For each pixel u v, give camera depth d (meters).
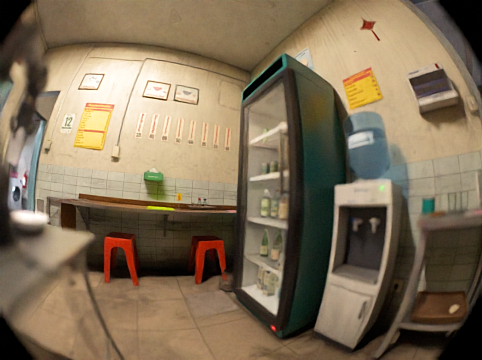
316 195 0.855
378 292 0.454
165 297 1.127
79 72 1.295
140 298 1.014
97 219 1.412
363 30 0.749
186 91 2.010
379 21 0.565
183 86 1.995
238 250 1.211
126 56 1.628
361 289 0.535
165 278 1.491
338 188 0.775
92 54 1.362
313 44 1.307
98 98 1.472
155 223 1.719
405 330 0.317
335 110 1.087
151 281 1.359
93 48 1.355
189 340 0.664
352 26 0.832
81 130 1.369
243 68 2.467
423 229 0.358
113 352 0.363
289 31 1.583
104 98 1.512
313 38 1.293
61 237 0.297
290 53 1.649
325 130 0.970
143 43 1.719
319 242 0.844
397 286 0.528
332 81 1.162
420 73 0.401
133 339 0.537
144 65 1.757
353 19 0.790
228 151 2.209
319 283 0.837
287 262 0.755
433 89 0.353
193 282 1.503
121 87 1.616
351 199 0.699
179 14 1.329
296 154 0.809
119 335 0.521
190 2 1.162
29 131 0.244
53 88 1.096
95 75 1.423
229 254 2.077
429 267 0.388
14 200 1.551
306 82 0.953
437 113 0.408
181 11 1.285
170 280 1.467
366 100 0.892
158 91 1.837
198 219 1.950
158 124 1.828
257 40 1.829
